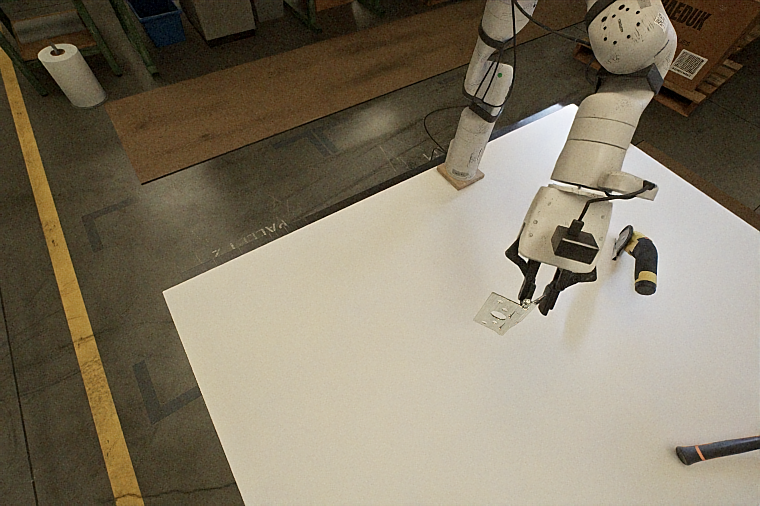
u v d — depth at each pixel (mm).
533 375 794
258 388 748
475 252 966
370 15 3197
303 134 2287
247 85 2529
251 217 1907
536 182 1123
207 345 791
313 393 749
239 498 1245
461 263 944
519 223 1029
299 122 2342
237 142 2207
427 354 807
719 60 2411
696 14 2344
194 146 2168
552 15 3381
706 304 917
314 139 2267
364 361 791
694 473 706
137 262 1724
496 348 823
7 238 1757
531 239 478
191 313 829
